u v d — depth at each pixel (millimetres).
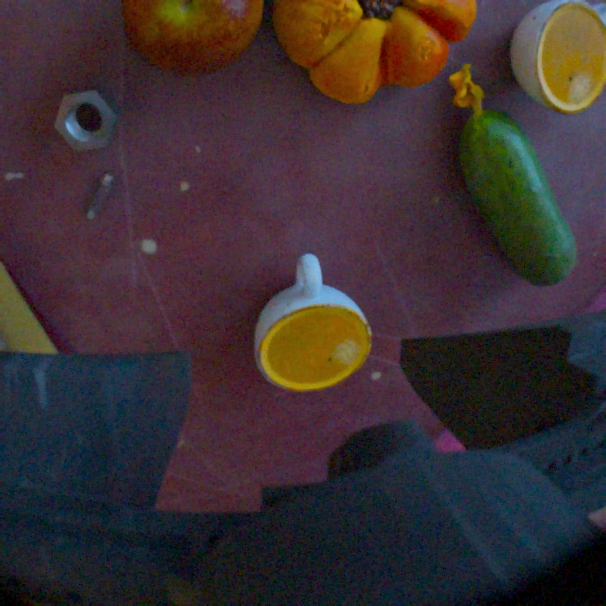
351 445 57
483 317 317
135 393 84
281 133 276
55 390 66
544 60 240
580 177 307
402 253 298
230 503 329
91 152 267
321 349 254
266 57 268
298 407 313
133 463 76
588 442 58
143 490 78
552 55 240
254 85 270
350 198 287
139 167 271
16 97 257
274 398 309
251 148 276
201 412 305
